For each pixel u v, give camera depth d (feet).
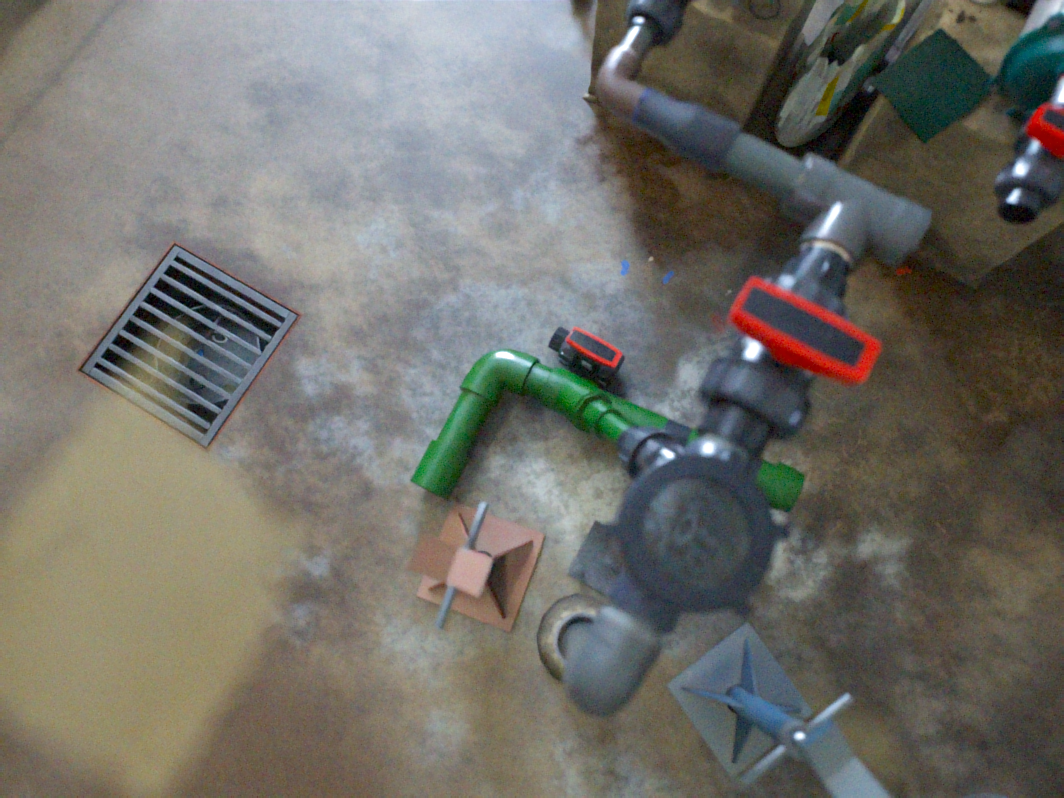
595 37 4.117
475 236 4.427
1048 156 2.713
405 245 4.417
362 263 4.392
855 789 2.424
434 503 4.043
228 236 4.444
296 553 3.985
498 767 3.718
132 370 4.562
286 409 4.180
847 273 2.661
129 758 3.746
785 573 3.933
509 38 4.762
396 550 3.983
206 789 3.707
